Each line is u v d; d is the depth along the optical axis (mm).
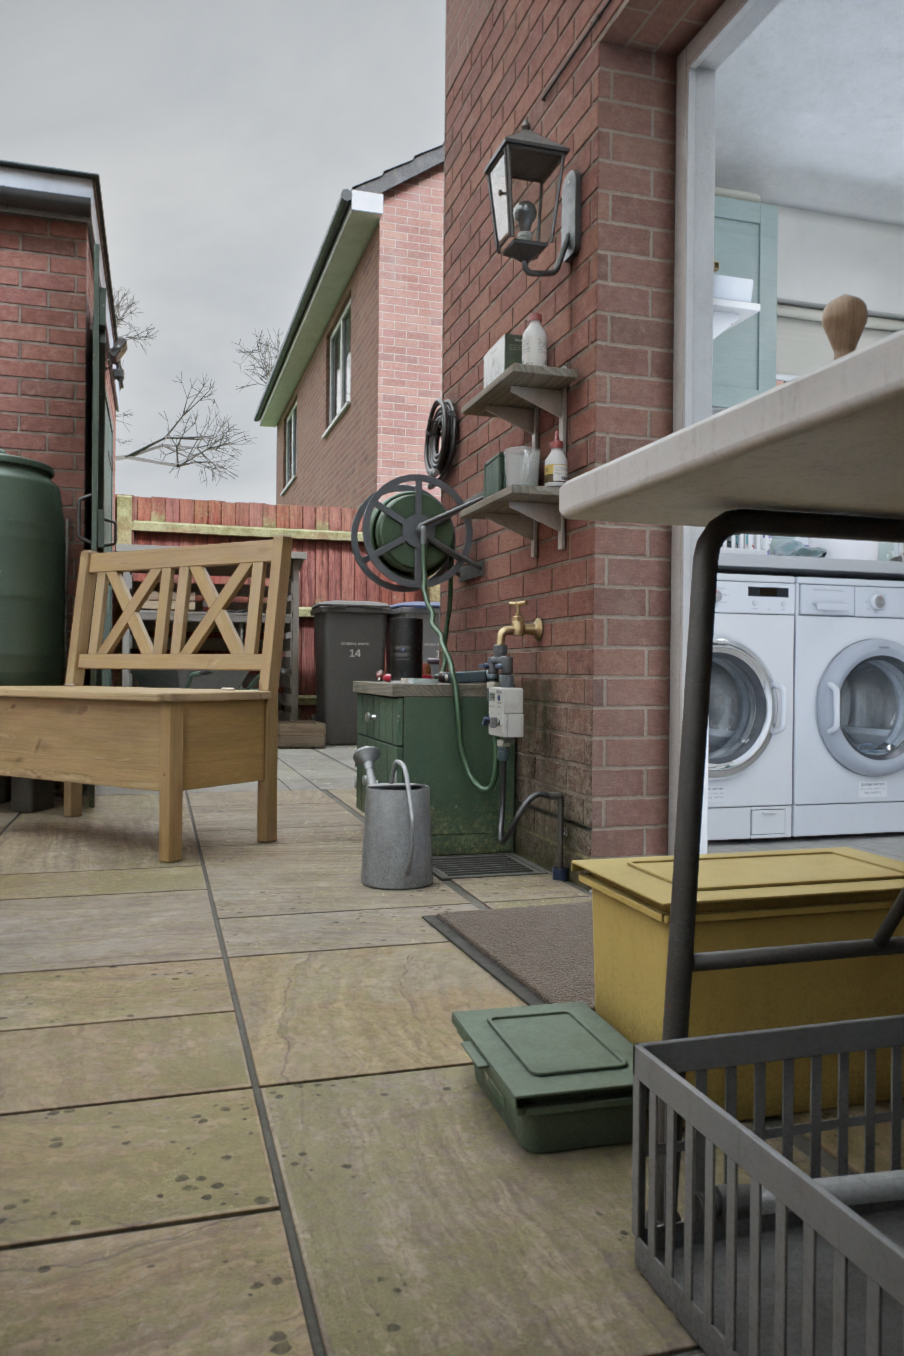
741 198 3487
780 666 3187
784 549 3305
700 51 2407
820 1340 799
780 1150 1129
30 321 4111
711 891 1203
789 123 3291
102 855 2851
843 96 3134
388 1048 1421
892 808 3318
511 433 3045
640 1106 898
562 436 2625
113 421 6836
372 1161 1094
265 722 3083
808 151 3466
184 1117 1194
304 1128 1171
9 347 4088
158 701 2732
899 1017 989
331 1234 952
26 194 3986
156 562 3431
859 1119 980
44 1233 948
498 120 3184
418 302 9270
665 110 2513
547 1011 1331
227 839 3142
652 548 2510
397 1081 1307
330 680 7018
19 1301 846
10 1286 867
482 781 2937
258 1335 806
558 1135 1114
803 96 3136
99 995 1638
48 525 3686
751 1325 726
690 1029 1173
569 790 2601
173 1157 1098
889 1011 1254
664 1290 850
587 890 2488
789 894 1190
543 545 2784
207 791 4357
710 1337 779
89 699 2932
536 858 2813
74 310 4162
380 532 3234
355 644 7054
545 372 2493
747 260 3458
